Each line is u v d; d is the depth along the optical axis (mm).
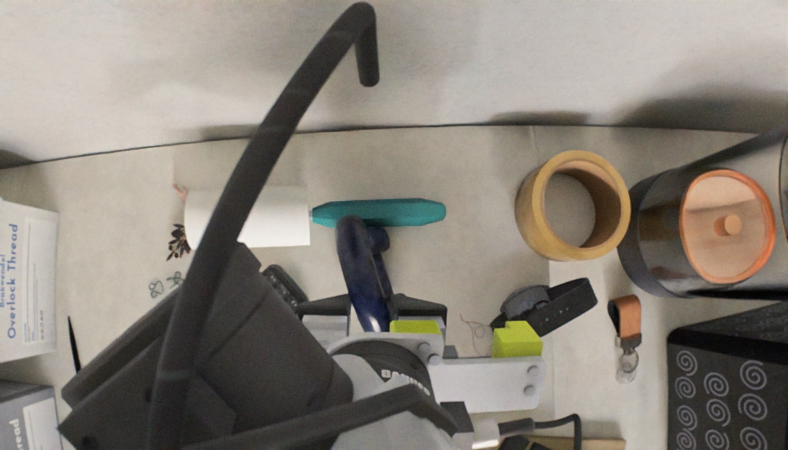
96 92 260
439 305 225
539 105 351
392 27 227
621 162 395
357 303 247
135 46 214
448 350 198
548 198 389
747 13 186
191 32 211
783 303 365
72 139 340
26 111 265
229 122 352
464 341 373
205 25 206
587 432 365
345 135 391
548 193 390
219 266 50
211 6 191
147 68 242
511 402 192
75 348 358
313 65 59
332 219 351
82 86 248
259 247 378
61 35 186
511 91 322
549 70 284
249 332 80
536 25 226
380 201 364
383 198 386
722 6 185
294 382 83
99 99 272
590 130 398
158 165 385
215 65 252
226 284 79
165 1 180
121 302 369
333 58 61
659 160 397
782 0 166
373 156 390
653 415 368
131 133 348
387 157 390
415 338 181
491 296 378
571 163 351
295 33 226
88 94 261
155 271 373
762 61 240
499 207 387
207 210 320
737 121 374
